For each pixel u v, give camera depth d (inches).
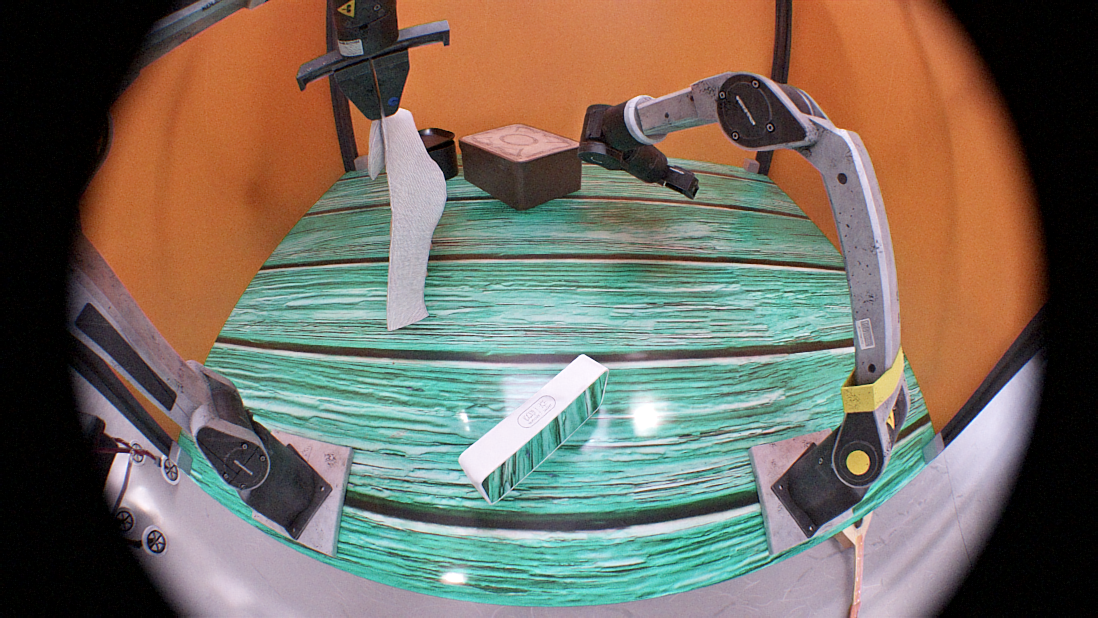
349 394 15.09
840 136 6.17
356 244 24.42
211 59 8.45
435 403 15.14
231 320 18.12
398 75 10.40
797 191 31.43
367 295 20.24
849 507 7.87
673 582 9.46
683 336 18.27
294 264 22.79
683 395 15.62
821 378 15.85
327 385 15.32
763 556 9.58
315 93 25.88
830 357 16.89
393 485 12.10
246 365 15.51
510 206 27.92
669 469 13.01
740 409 14.91
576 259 22.93
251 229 20.82
